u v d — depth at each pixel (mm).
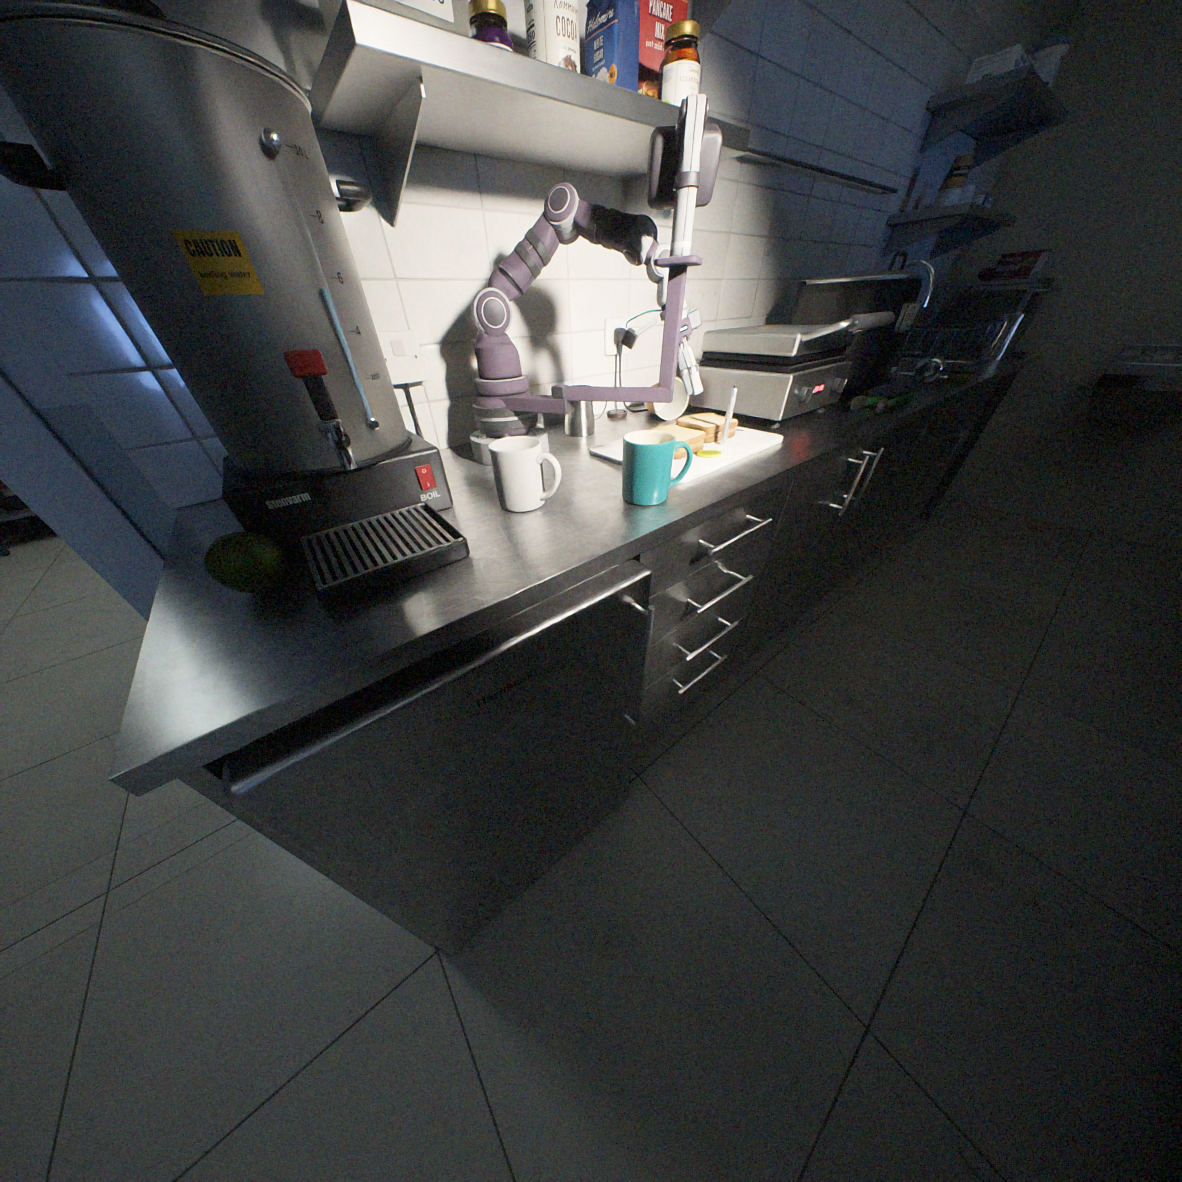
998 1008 760
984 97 1284
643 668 620
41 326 494
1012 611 1690
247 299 365
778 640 1600
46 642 1761
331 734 363
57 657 1677
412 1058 736
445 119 542
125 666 1617
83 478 570
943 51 1268
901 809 1059
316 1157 653
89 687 1530
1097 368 1978
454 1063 729
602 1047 738
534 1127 669
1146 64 1596
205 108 303
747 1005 775
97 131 290
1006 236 2036
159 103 290
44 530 2755
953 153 1595
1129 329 1865
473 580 448
